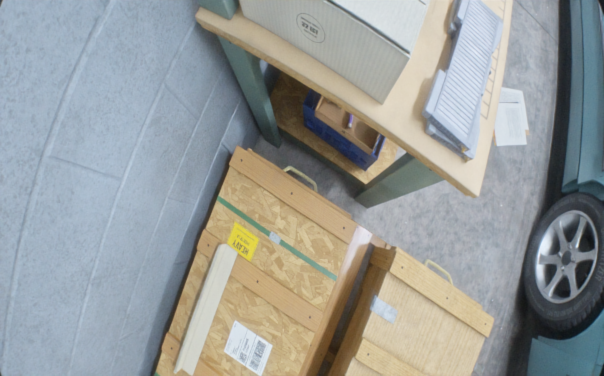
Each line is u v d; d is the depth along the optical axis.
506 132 1.297
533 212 1.250
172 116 0.586
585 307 0.710
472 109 0.400
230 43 0.576
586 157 0.906
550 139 1.292
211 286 0.819
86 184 0.392
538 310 0.982
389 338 0.816
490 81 0.445
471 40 0.414
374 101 0.445
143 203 0.590
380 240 1.160
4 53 0.181
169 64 0.505
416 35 0.309
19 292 0.284
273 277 0.848
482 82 0.405
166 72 0.508
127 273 0.613
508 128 1.299
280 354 0.820
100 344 0.560
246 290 0.845
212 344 0.828
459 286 1.224
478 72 0.407
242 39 0.464
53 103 0.278
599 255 0.708
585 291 0.735
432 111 0.401
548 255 1.087
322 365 1.205
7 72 0.193
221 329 0.833
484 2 0.466
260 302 0.840
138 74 0.431
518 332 1.179
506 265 1.225
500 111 1.313
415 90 0.446
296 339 0.825
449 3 0.465
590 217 0.816
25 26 0.198
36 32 0.216
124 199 0.514
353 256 1.140
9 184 0.237
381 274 0.939
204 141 0.791
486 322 0.790
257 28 0.466
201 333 0.803
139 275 0.675
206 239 0.847
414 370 0.783
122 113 0.427
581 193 0.906
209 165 0.890
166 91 0.530
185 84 0.588
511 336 1.179
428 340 0.810
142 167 0.542
